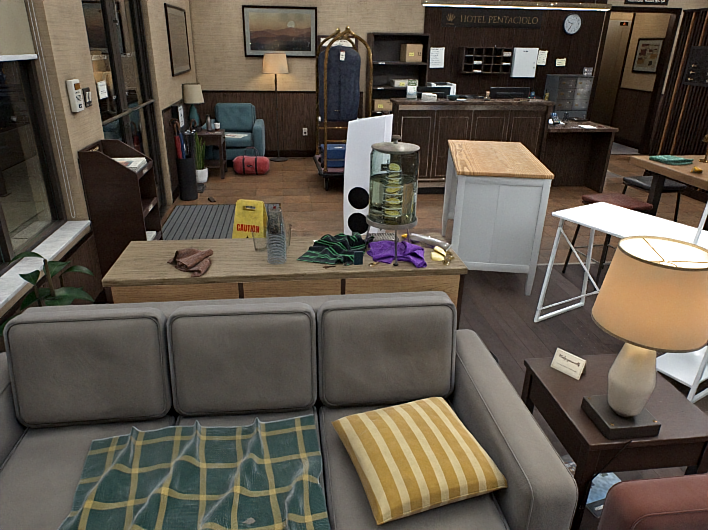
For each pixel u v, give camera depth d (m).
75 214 3.213
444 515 1.473
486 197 3.505
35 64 2.863
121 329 1.708
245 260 2.106
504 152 4.068
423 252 2.183
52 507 1.471
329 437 1.774
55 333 1.678
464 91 8.032
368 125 4.004
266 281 1.995
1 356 1.880
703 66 6.027
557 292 3.809
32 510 1.461
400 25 7.565
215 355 1.745
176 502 1.479
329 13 7.389
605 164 6.284
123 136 4.382
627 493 1.358
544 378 1.845
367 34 7.539
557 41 7.905
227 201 5.824
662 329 1.346
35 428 1.792
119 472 1.560
